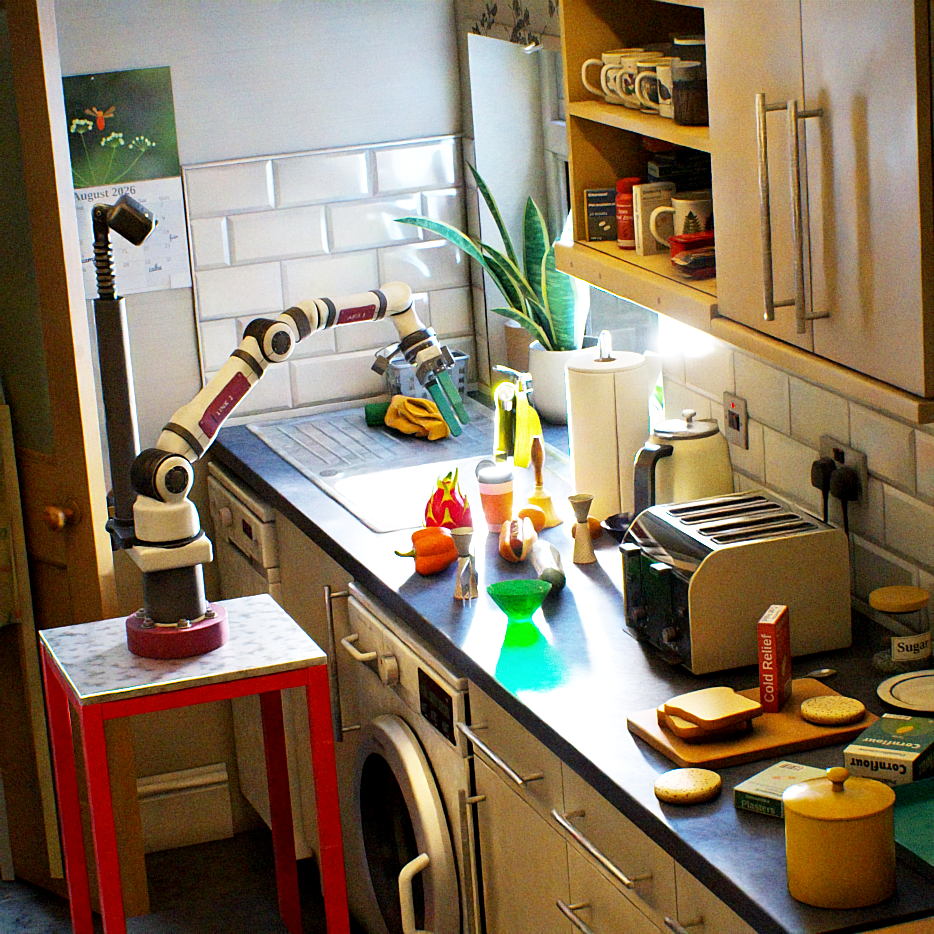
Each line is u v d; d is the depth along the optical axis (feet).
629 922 12.346
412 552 15.255
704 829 11.472
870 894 10.603
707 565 13.127
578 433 15.897
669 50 14.009
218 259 18.706
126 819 17.912
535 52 18.896
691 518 13.712
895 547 13.625
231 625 15.283
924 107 10.461
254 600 15.707
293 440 18.513
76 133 18.215
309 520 16.545
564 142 18.657
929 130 10.490
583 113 13.958
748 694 12.855
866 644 13.610
